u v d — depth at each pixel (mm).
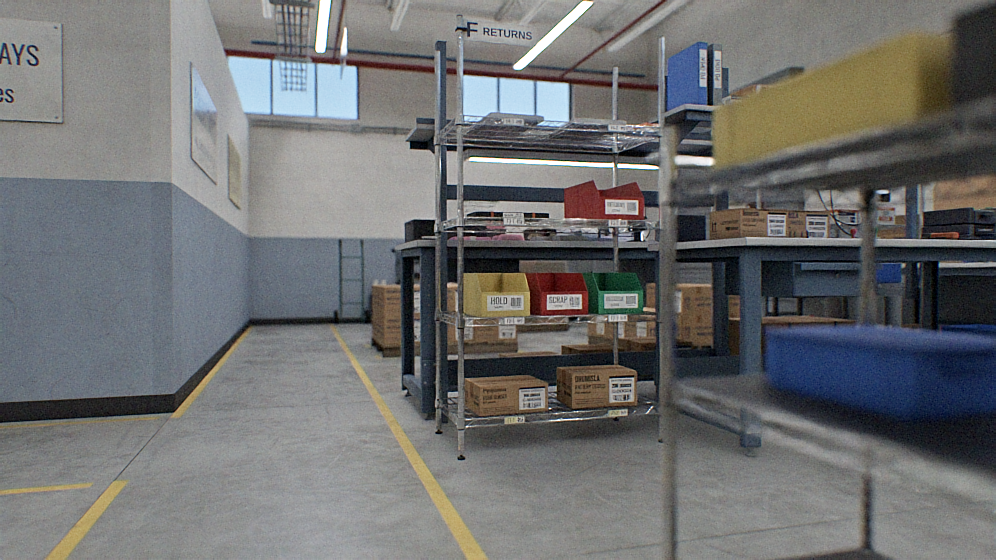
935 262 3781
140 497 2198
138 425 3228
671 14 9916
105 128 3418
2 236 3295
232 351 6197
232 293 6709
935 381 848
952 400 856
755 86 3899
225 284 6066
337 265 9408
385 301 5720
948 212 3247
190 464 2572
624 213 2834
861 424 831
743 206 4091
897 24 6289
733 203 1213
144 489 2278
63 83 3363
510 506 2101
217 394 4036
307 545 1808
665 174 1158
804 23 7440
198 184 4448
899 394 852
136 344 3467
